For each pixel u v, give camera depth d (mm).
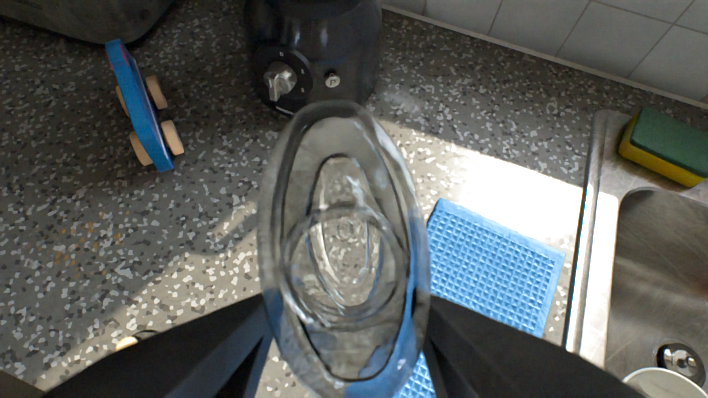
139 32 578
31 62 572
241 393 109
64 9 533
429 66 608
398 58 612
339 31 444
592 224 497
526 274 460
